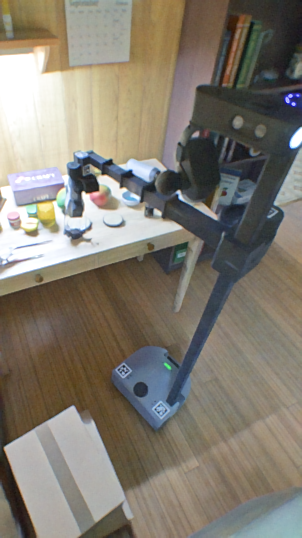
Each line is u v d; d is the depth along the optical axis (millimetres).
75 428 1046
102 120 1502
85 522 883
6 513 1105
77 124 1466
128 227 1332
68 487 935
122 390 1542
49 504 906
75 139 1514
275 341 1856
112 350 1779
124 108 1504
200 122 518
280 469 1409
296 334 1894
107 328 1876
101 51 1286
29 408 1552
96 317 1926
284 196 2905
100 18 1204
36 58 1217
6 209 1387
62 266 1255
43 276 1251
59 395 1598
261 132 454
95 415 1537
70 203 1059
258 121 450
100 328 1874
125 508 1071
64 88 1334
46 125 1412
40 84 1286
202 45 1262
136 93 1477
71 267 1282
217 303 824
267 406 1596
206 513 1292
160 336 1852
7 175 1423
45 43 1061
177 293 1847
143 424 1517
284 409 1589
